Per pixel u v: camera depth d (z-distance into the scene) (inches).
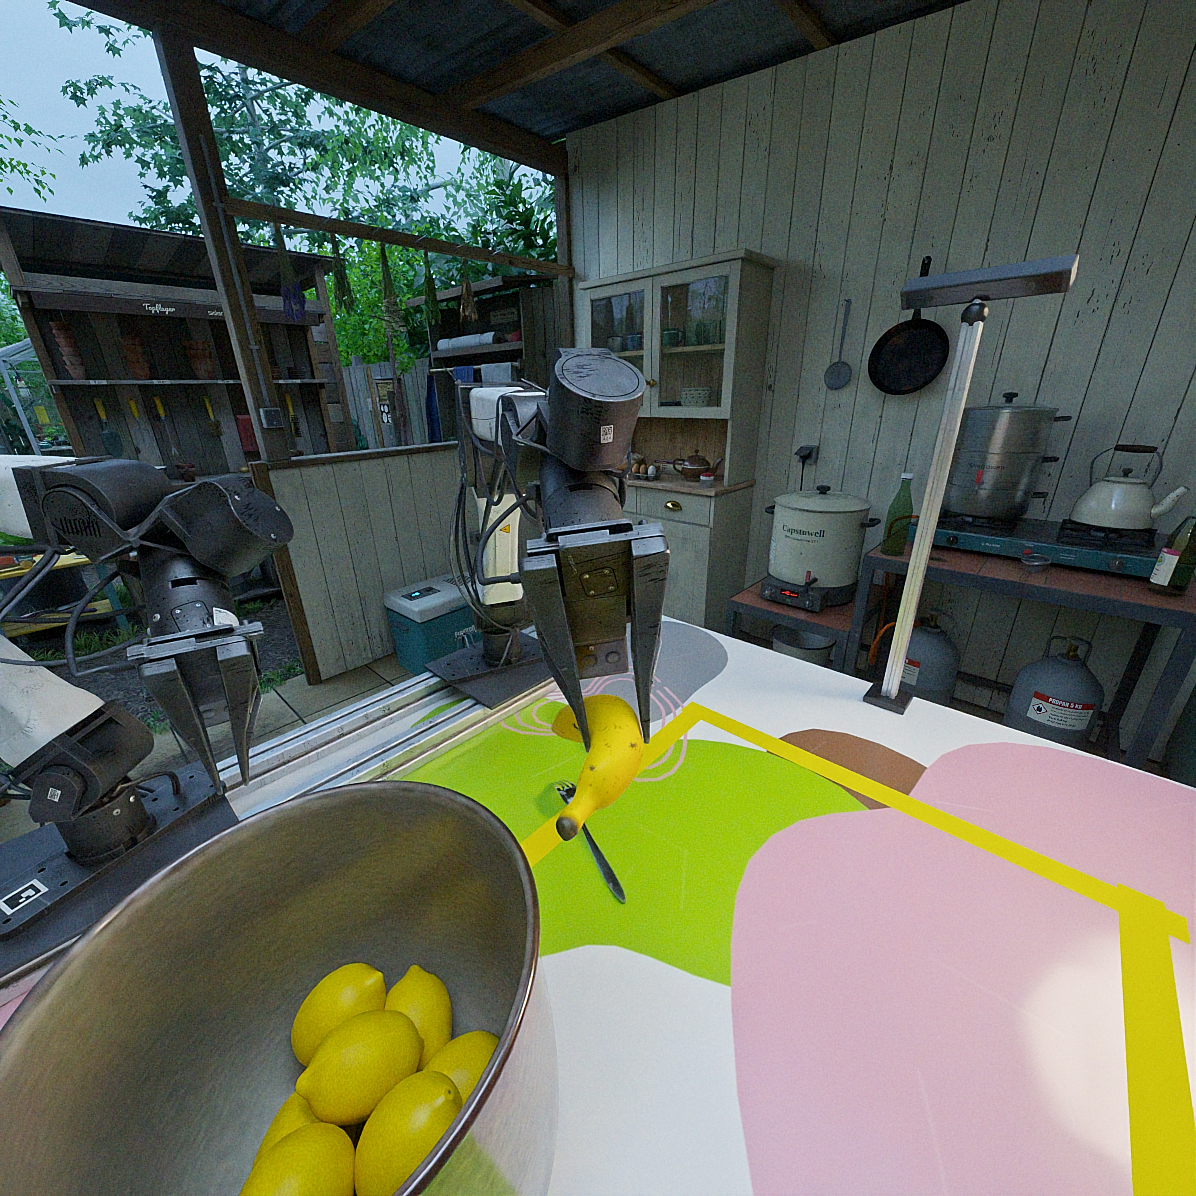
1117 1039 15.85
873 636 93.83
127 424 115.38
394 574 103.18
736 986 17.49
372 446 226.92
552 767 27.84
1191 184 56.31
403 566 104.20
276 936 14.32
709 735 30.09
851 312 81.65
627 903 20.40
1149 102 56.66
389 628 105.22
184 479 117.90
